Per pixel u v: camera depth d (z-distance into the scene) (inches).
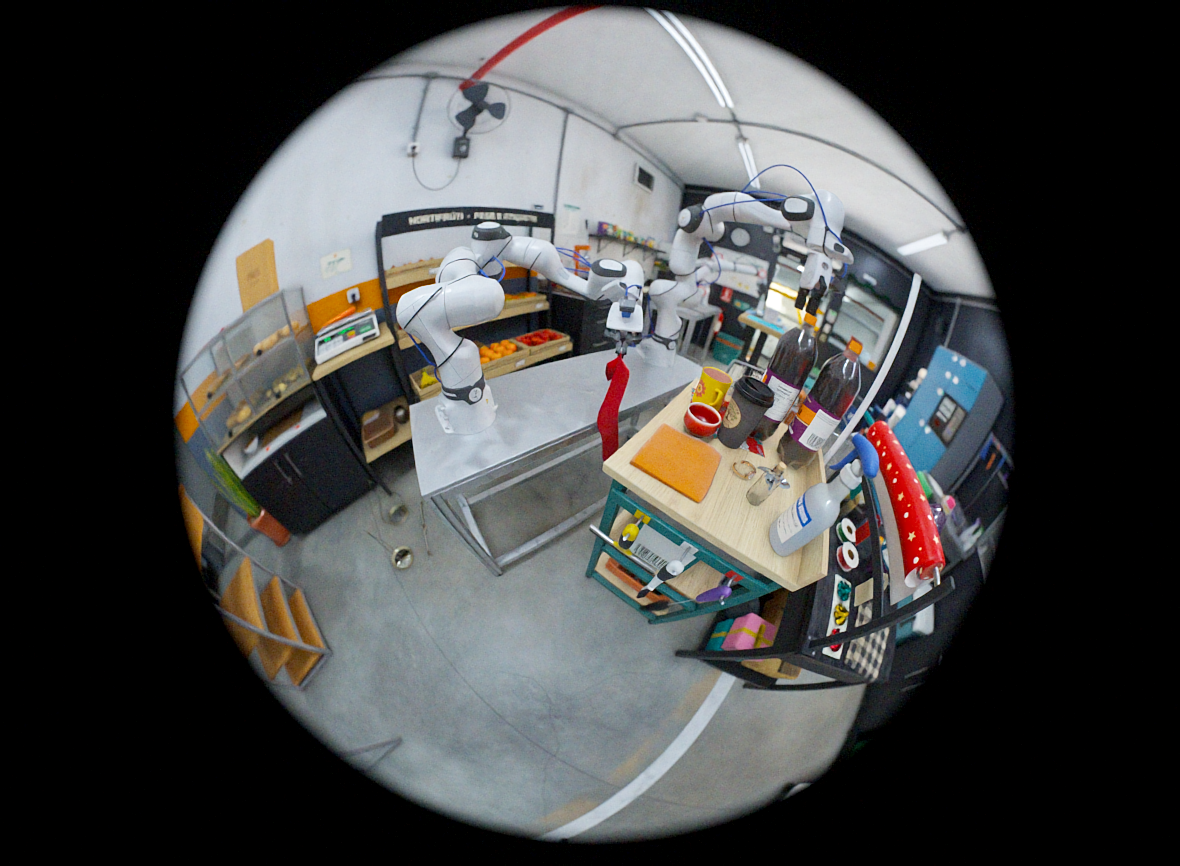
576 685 21.99
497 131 25.88
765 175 46.95
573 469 58.20
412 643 20.88
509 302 56.84
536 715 16.57
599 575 35.52
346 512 35.25
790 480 16.49
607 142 47.32
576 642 28.26
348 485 34.65
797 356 14.11
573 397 30.06
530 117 26.58
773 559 10.98
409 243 34.08
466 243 45.58
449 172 28.10
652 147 55.69
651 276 122.14
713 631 24.34
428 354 55.14
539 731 14.05
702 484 15.39
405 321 14.10
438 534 39.34
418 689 14.22
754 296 107.50
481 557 28.51
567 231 66.44
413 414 24.20
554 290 68.86
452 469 19.20
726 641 19.40
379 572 28.70
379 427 42.02
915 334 38.89
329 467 29.41
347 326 26.21
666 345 38.23
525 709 17.17
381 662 14.99
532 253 23.23
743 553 11.55
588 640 28.72
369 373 42.54
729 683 20.10
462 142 22.64
